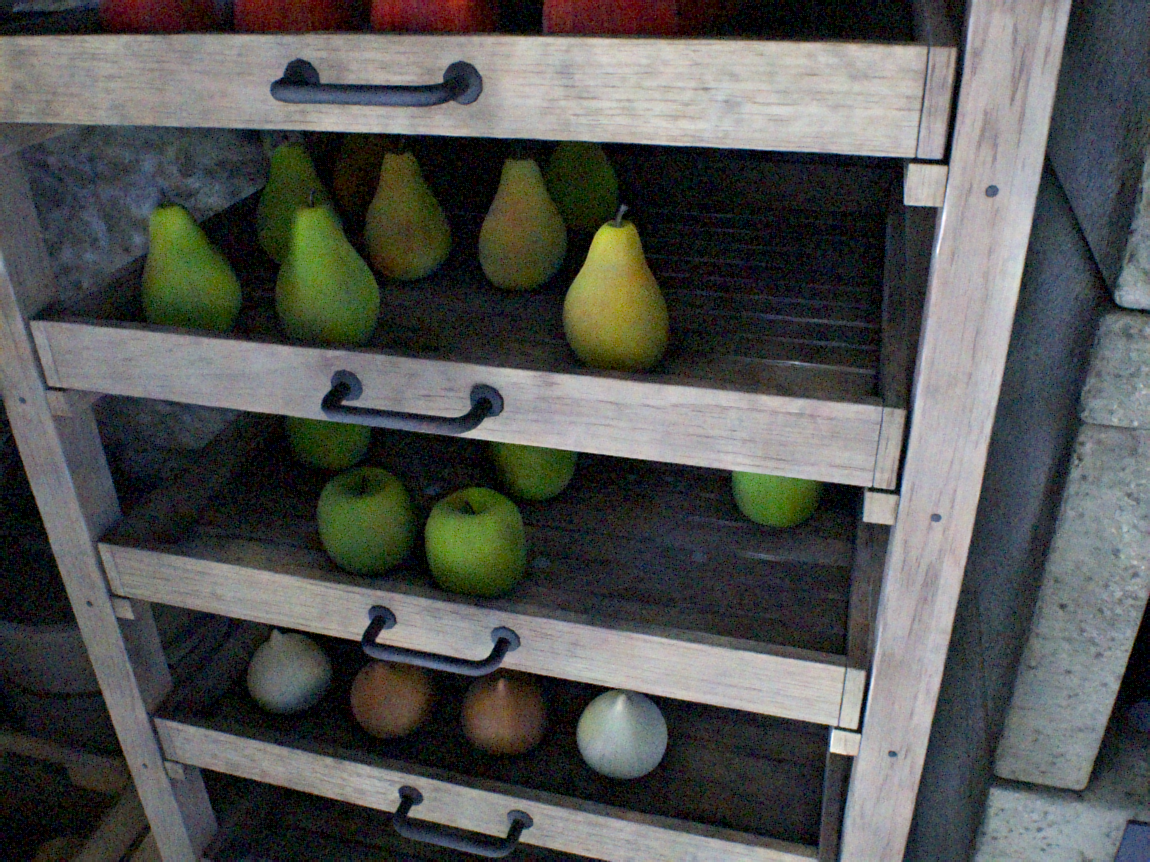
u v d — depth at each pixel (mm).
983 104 446
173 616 1237
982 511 943
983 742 780
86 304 703
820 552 790
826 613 728
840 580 760
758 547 798
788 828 782
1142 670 752
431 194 796
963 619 973
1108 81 614
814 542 802
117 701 843
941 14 524
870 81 457
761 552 792
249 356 630
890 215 809
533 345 707
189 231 688
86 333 659
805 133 476
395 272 802
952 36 465
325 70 526
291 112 543
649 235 897
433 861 978
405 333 730
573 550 802
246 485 897
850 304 756
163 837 928
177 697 864
